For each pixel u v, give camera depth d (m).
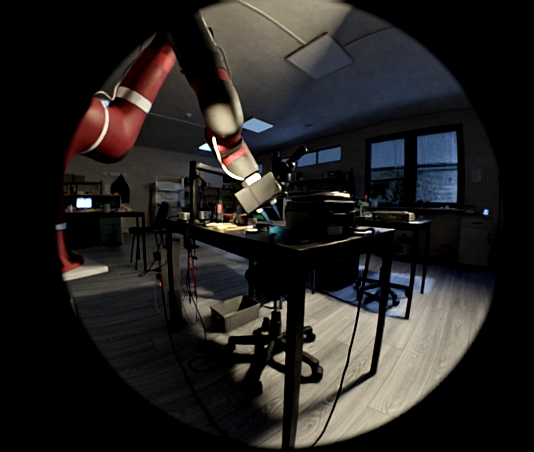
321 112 3.575
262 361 0.873
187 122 4.019
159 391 0.740
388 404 0.706
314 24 1.648
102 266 0.378
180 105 3.293
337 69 2.293
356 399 0.759
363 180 4.163
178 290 1.290
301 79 2.598
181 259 2.966
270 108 3.482
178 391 0.764
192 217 0.887
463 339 1.062
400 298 1.777
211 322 1.361
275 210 0.590
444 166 3.073
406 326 1.314
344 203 0.557
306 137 4.946
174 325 1.226
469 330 1.143
